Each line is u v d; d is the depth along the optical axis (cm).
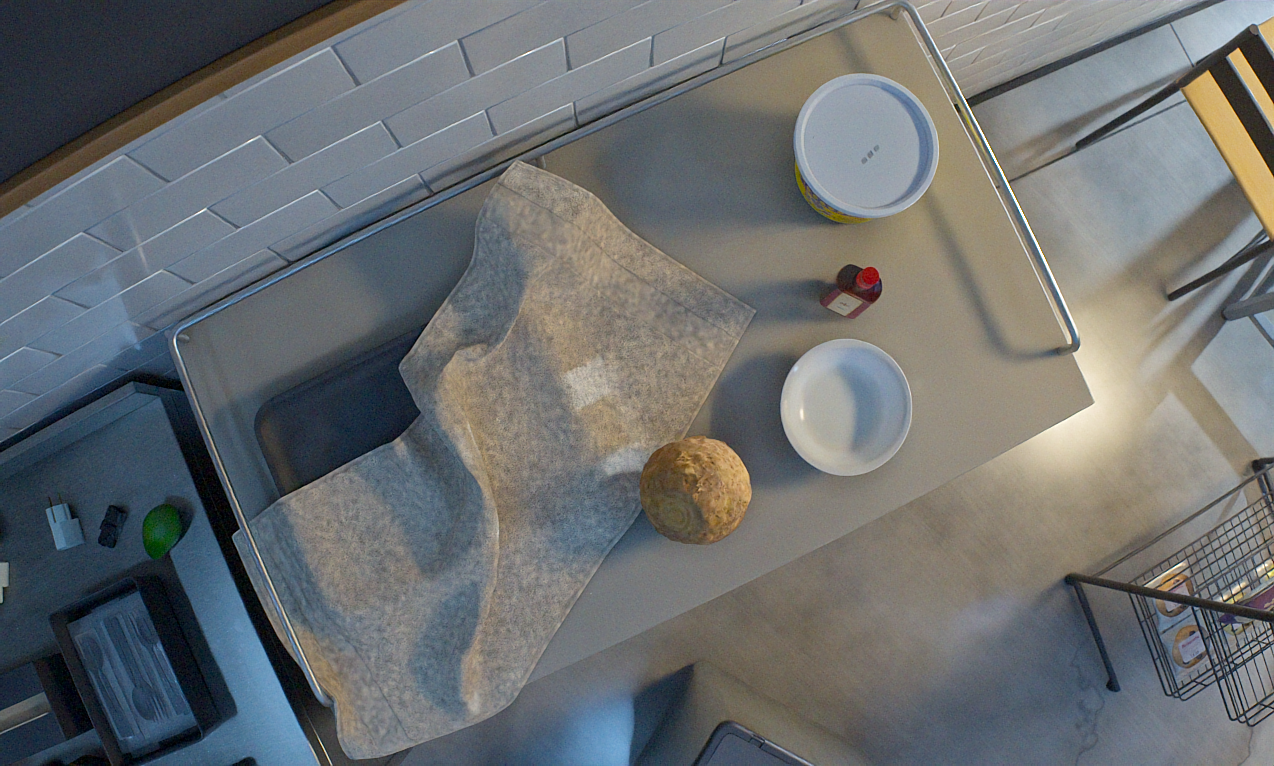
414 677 131.2
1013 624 236.2
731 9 122.7
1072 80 247.5
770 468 133.9
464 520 128.0
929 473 133.8
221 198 107.9
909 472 133.8
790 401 131.0
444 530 131.2
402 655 131.4
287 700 150.9
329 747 157.0
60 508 150.0
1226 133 199.4
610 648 236.1
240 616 151.9
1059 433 240.0
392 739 130.5
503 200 126.8
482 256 131.0
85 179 88.1
